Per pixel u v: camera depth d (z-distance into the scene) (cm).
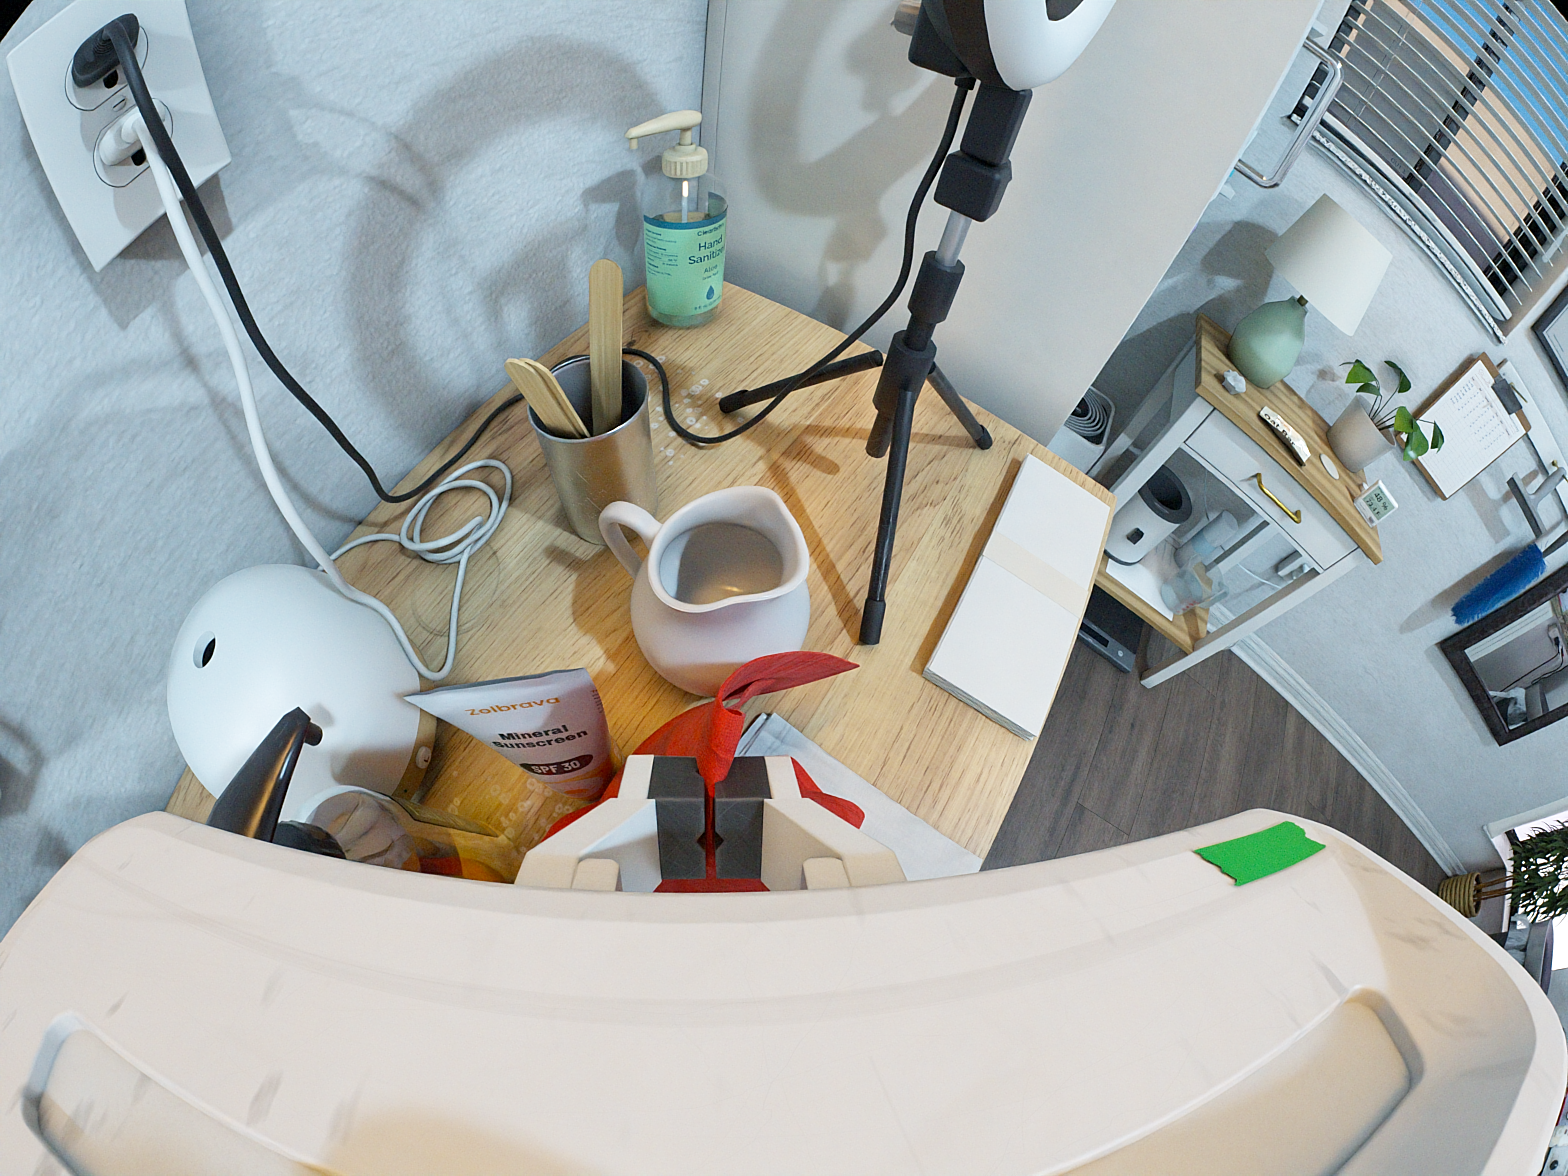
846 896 5.7
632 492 28.7
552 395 20.3
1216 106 15.6
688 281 36.3
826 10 21.9
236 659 14.1
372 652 19.9
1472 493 57.4
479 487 32.2
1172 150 19.6
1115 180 23.5
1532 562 45.8
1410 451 53.8
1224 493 111.2
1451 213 28.8
